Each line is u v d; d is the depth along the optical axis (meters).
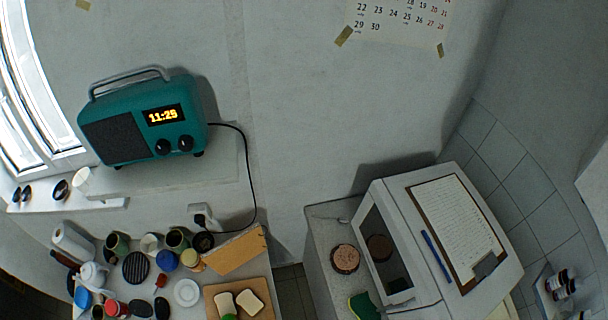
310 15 0.317
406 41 0.386
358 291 0.551
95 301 0.443
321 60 0.388
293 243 1.061
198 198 0.600
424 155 0.754
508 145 0.448
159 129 0.279
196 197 0.595
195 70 0.336
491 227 0.411
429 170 0.562
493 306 0.262
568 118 0.225
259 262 0.708
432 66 0.450
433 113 0.584
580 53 0.134
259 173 0.582
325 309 0.792
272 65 0.372
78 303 0.386
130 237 0.686
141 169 0.324
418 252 0.388
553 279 0.197
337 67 0.407
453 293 0.309
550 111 0.283
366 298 0.514
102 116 0.228
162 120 0.270
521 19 0.284
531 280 0.309
